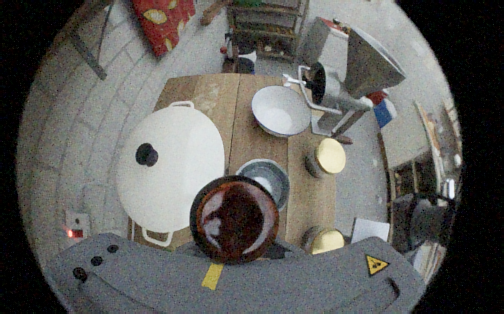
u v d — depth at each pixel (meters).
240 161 0.356
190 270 0.051
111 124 0.246
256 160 0.296
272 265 0.056
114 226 0.259
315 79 0.238
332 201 0.321
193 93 0.425
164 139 0.227
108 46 0.141
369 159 1.251
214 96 0.416
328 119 0.318
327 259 0.053
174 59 0.461
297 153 0.358
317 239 0.228
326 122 0.332
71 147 0.133
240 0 0.906
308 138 0.370
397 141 0.917
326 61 1.223
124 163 0.226
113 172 0.272
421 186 0.608
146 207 0.204
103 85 0.184
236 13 1.181
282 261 0.059
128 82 0.266
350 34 0.108
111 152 0.260
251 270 0.053
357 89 0.180
